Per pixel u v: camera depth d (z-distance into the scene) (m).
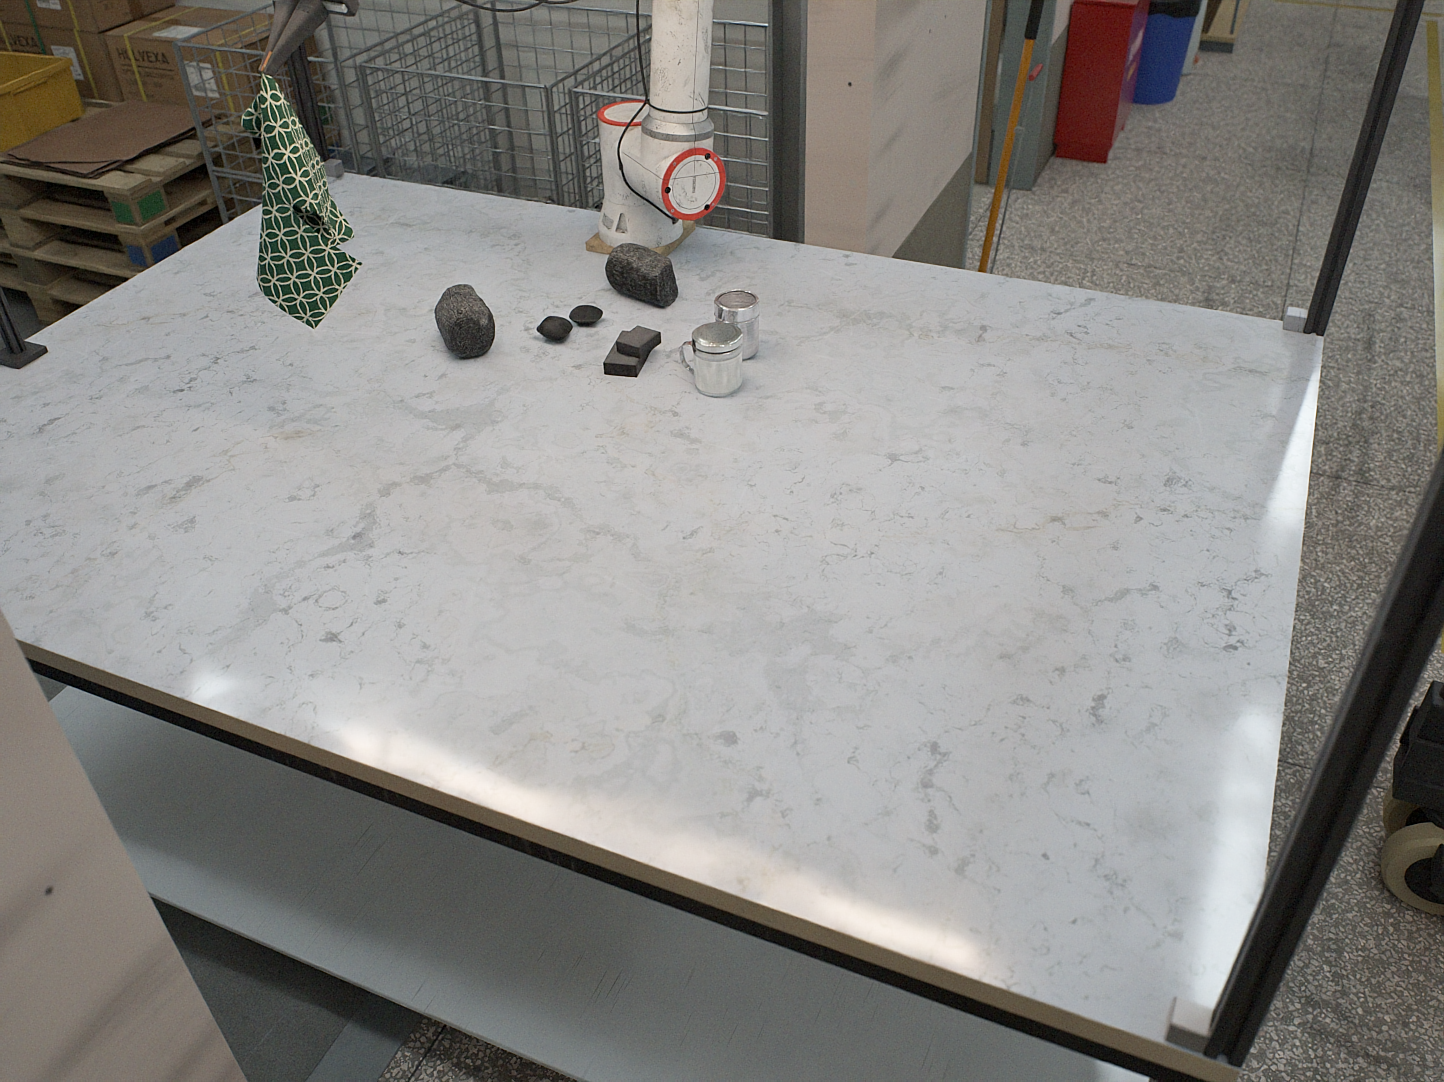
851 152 2.547
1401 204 4.204
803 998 1.669
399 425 1.727
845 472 1.605
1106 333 1.874
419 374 1.837
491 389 1.796
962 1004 1.072
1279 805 2.191
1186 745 1.219
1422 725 1.863
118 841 1.039
